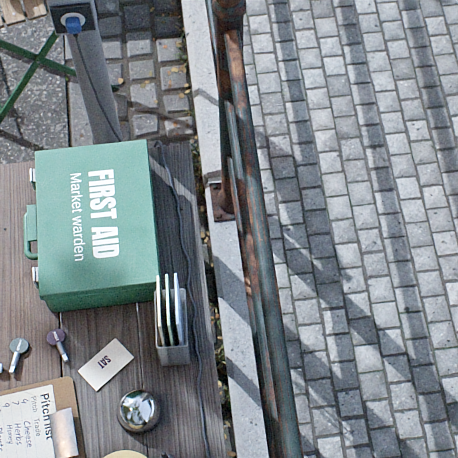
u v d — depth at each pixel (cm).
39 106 304.7
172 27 320.3
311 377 253.3
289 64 299.9
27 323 191.3
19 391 184.5
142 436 181.4
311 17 308.7
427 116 292.0
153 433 181.7
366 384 252.7
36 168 196.4
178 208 203.3
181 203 204.6
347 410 249.4
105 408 183.7
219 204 274.8
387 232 273.5
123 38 318.7
